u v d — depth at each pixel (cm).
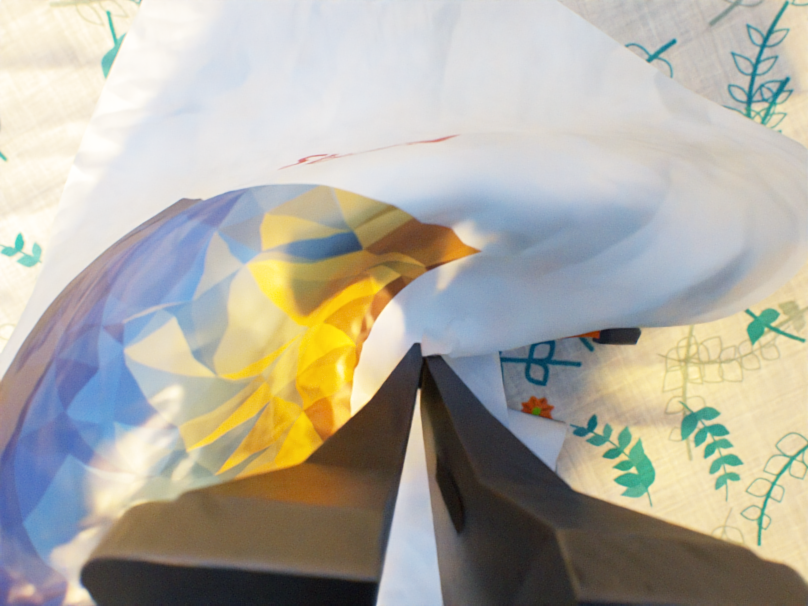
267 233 6.5
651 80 13.2
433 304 10.3
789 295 14.5
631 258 7.9
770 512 15.4
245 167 12.5
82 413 7.3
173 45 13.2
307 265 6.6
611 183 7.1
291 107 13.3
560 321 9.8
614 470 15.2
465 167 6.8
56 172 13.9
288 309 7.1
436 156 7.0
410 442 13.4
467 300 10.2
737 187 8.7
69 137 13.8
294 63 13.3
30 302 12.2
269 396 9.5
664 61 13.5
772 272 8.9
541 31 13.2
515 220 7.1
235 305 6.5
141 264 7.7
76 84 13.6
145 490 7.9
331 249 6.6
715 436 15.1
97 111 13.5
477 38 13.2
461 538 6.2
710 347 14.7
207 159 13.2
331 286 7.5
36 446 7.7
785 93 13.7
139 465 7.6
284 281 6.6
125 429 7.3
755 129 12.4
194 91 13.4
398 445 6.1
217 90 13.4
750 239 8.3
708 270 8.2
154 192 12.9
